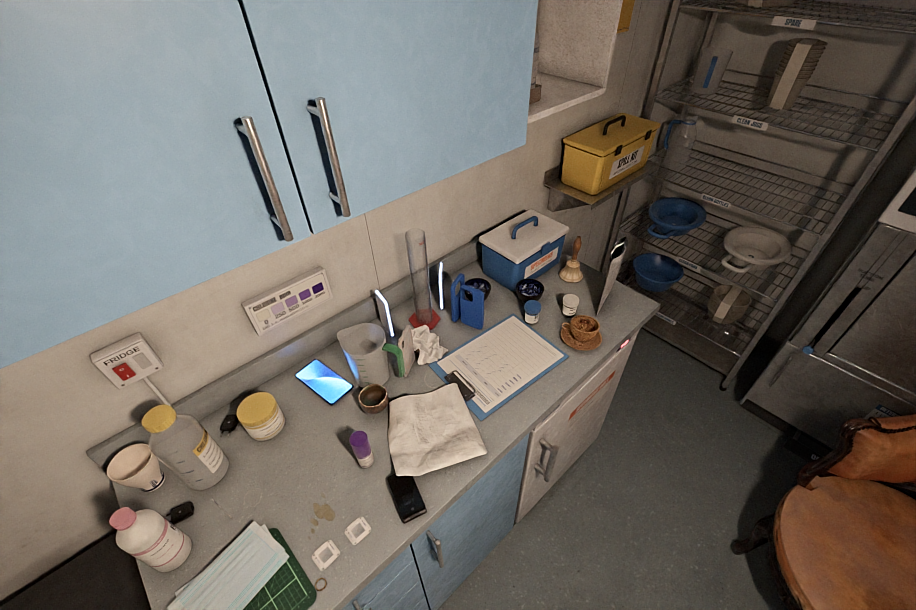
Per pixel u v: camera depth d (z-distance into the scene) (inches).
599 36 42.90
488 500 46.98
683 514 68.53
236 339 41.14
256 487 37.01
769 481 72.28
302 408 42.87
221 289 37.57
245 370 42.77
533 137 57.01
